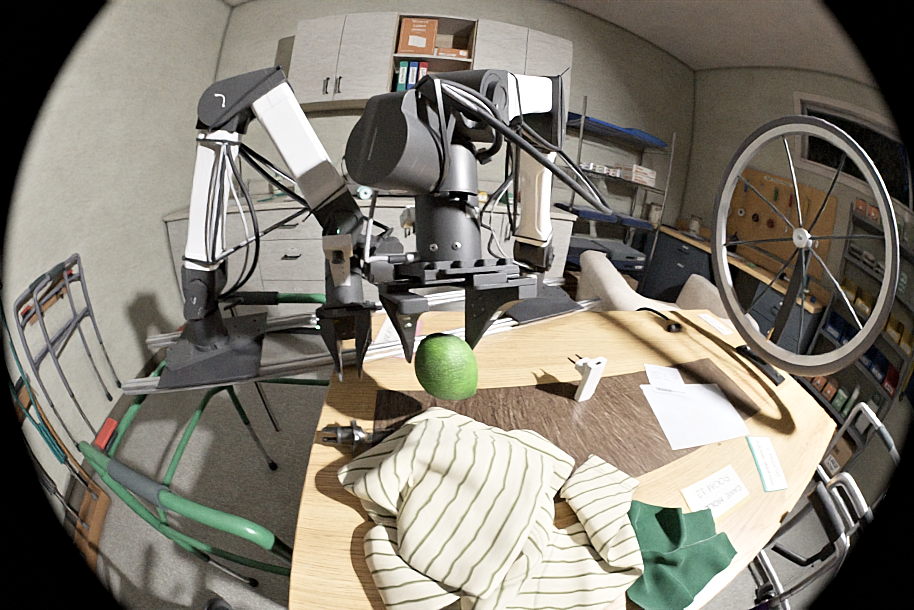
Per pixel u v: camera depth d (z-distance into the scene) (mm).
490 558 161
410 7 1362
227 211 1265
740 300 1730
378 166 166
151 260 1087
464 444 234
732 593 288
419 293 1718
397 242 427
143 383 246
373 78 1356
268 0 1033
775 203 1273
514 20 1500
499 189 476
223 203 299
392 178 169
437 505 204
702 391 412
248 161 325
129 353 858
